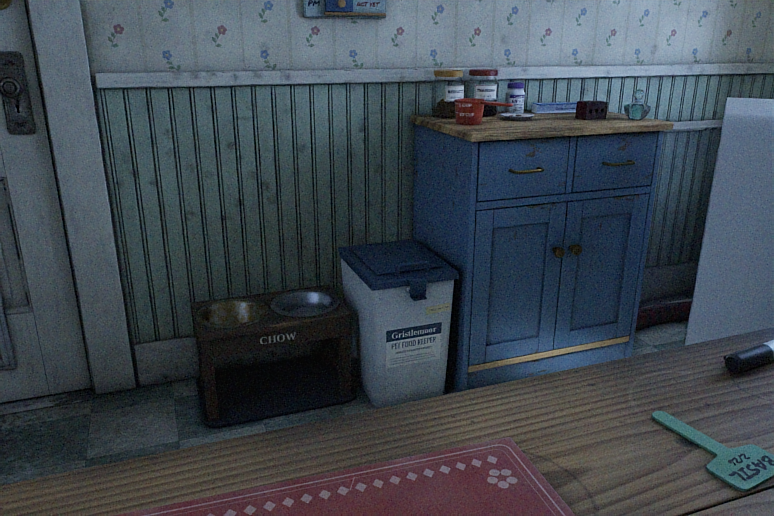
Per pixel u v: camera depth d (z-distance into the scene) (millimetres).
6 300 1822
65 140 1721
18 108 1677
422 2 1969
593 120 1932
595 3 2182
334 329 1882
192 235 1930
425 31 2001
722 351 633
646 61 2329
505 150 1750
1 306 1803
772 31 2496
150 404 1919
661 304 2471
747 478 447
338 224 2088
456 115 1835
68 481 445
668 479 450
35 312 1848
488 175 1756
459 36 2046
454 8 2011
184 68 1788
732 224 1474
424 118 1961
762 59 2521
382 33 1955
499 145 1739
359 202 2090
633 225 1999
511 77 2130
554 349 2048
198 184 1900
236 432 1786
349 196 2072
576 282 1998
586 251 1974
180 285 1964
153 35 1735
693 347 641
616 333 2119
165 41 1750
